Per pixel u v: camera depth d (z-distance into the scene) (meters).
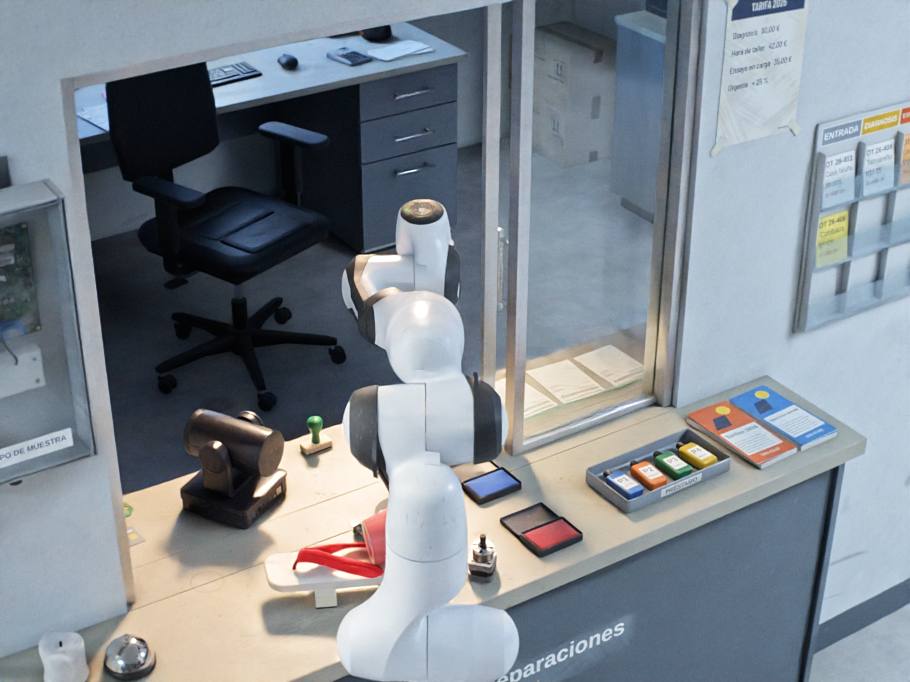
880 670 3.788
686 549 2.913
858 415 3.503
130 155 4.754
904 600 3.990
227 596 2.596
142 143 4.782
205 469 2.755
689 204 2.914
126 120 4.713
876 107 3.083
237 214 4.902
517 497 2.852
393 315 2.148
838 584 3.766
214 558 2.688
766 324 3.174
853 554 3.746
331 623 2.537
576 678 2.894
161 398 4.925
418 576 2.035
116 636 2.502
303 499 2.845
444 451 2.029
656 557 2.871
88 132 4.908
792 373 3.294
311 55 5.551
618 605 2.869
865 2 2.934
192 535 2.746
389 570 2.068
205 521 2.783
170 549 2.709
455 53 5.567
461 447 2.028
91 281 2.277
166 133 4.855
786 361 3.265
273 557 2.600
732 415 3.072
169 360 4.938
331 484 2.888
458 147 6.753
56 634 2.393
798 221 3.094
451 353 2.066
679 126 2.837
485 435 2.023
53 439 2.199
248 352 4.957
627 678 2.986
